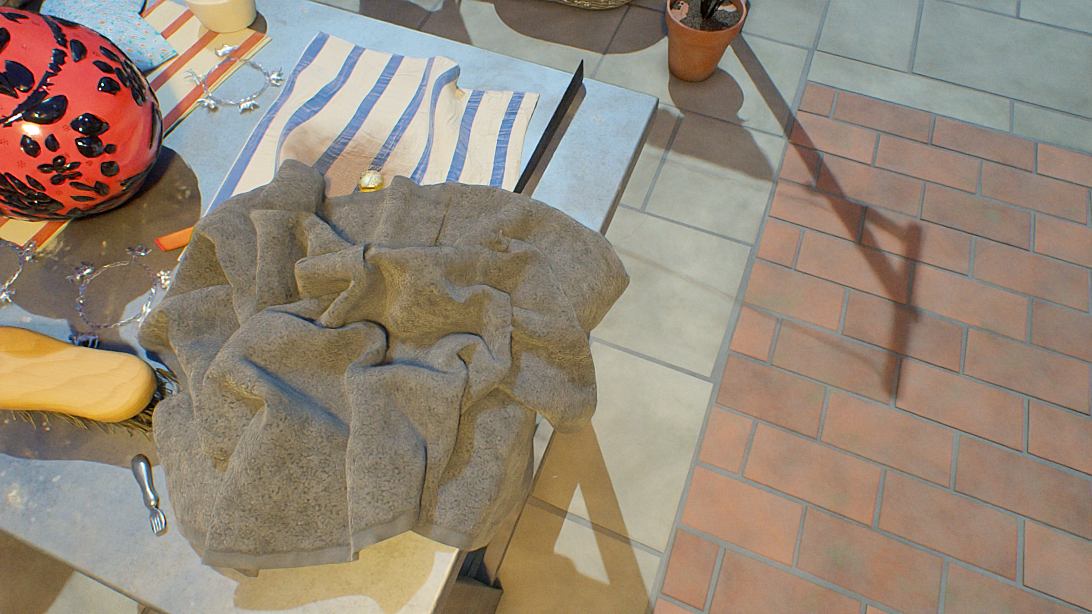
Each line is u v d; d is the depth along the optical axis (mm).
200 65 564
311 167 498
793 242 1455
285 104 536
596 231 467
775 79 1716
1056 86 1700
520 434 406
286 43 581
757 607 1085
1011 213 1493
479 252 418
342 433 360
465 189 461
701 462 1211
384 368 362
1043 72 1727
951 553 1128
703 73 1676
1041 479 1191
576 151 516
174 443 366
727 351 1325
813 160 1575
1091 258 1432
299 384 371
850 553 1128
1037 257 1433
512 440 397
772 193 1529
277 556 332
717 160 1577
